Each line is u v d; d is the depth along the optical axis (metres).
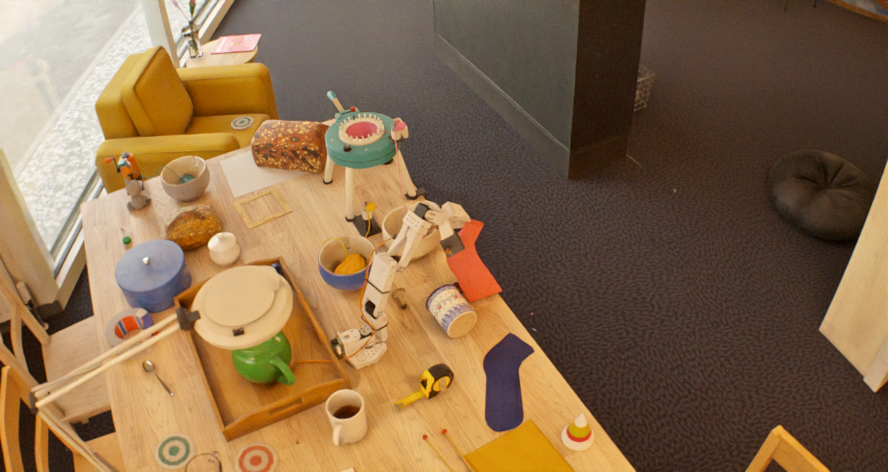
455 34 3.952
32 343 2.679
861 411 2.248
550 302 2.778
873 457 2.083
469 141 3.611
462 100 3.905
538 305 2.770
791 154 3.209
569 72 3.020
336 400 1.500
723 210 3.135
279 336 1.583
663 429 2.307
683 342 2.586
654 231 3.053
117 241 2.023
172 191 2.071
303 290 1.850
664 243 2.994
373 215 2.063
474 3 3.609
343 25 4.689
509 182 3.350
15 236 2.482
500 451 1.465
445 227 1.598
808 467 1.283
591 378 2.493
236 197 2.154
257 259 1.944
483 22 3.592
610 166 3.411
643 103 3.824
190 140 2.674
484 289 1.779
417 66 4.212
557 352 2.591
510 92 3.587
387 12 4.808
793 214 2.967
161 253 1.846
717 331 2.612
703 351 2.546
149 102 2.703
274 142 2.176
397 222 1.960
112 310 1.811
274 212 2.092
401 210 1.944
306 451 1.484
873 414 2.226
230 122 3.066
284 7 4.982
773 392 2.373
